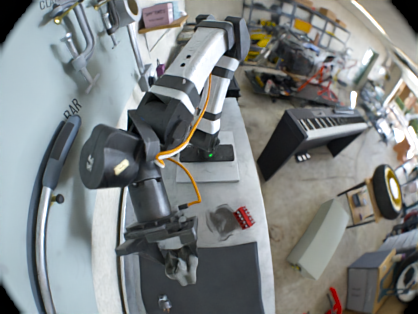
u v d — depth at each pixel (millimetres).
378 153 1735
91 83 175
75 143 184
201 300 295
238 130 593
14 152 54
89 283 140
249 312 271
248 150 546
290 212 1251
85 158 114
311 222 1180
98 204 277
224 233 401
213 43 172
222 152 511
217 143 413
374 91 1690
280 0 1452
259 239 392
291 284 902
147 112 175
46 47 58
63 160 131
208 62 191
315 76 1620
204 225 412
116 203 361
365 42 1484
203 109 245
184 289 311
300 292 844
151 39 572
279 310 771
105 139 109
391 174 705
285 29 1078
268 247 378
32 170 88
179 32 1470
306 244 946
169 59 1060
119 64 300
